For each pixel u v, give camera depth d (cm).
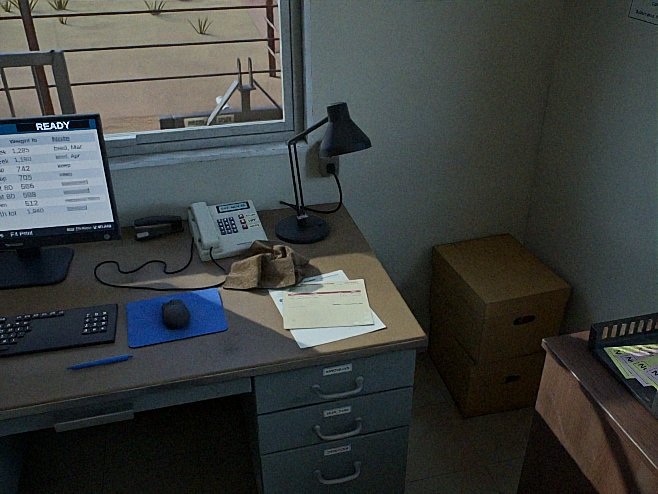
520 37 202.1
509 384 222.4
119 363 139.3
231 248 179.1
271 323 152.0
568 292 207.3
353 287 165.1
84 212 165.1
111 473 205.2
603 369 139.6
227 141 197.1
